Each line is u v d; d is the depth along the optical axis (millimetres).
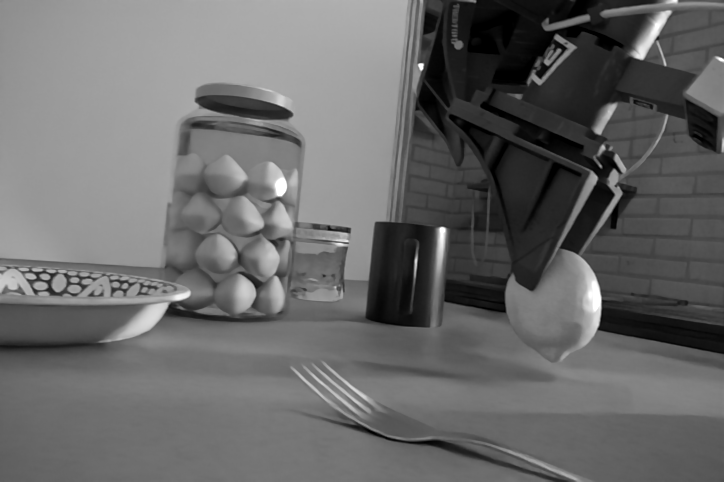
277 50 1144
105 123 968
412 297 536
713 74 307
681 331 640
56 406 220
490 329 610
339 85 1232
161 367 299
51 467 166
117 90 976
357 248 1278
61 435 191
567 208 335
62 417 209
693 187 2032
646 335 666
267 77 1135
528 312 359
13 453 173
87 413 216
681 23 2117
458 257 2915
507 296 378
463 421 255
